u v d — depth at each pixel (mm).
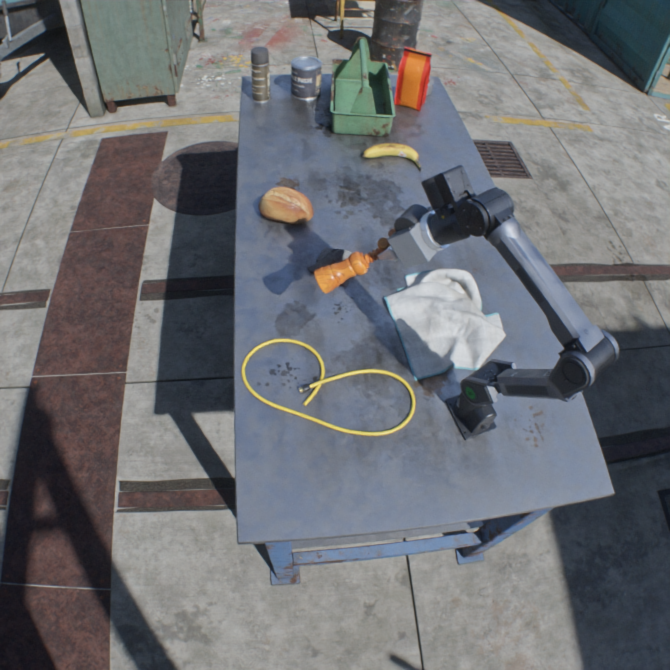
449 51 3922
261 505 950
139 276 2362
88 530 1686
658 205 2913
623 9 3903
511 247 725
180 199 2675
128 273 2371
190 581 1618
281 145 1586
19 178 2794
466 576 1661
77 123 3130
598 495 973
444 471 1002
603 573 1652
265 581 1635
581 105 3578
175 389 2038
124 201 2663
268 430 1040
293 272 1281
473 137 3148
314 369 1125
